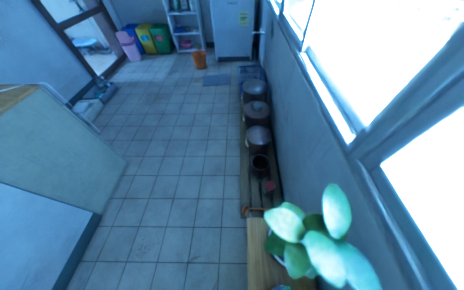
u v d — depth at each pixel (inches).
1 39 54.60
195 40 117.38
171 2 100.14
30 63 62.15
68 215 37.19
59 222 35.33
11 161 28.21
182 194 50.08
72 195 38.46
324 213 15.31
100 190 46.18
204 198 49.15
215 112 74.33
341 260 13.28
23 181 29.76
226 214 46.11
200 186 51.62
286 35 44.14
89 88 86.51
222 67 101.51
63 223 36.13
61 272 35.67
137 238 42.74
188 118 72.10
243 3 81.74
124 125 70.06
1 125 27.04
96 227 44.41
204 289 36.14
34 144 31.38
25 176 30.04
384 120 14.45
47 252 33.11
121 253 40.71
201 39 107.21
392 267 13.16
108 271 38.49
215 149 60.86
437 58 10.49
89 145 42.85
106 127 69.50
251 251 27.86
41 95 32.52
